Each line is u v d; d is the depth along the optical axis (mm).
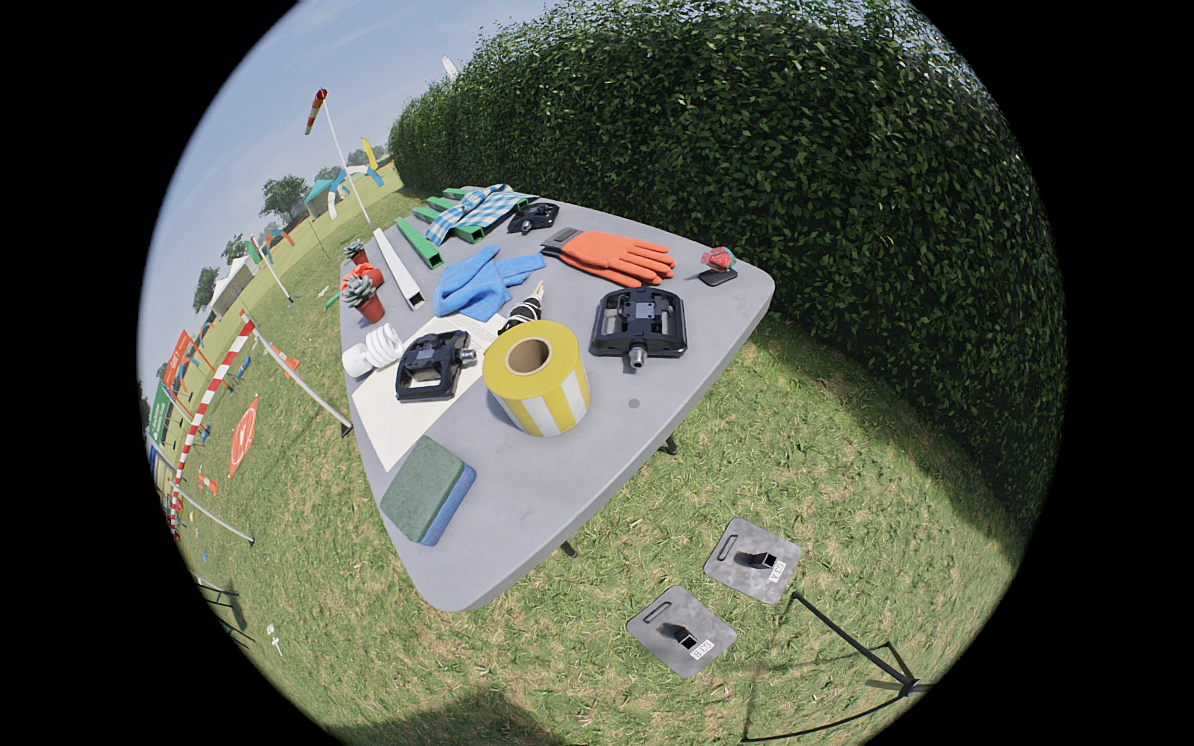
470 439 282
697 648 533
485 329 388
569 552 743
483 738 259
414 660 473
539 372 238
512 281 439
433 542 203
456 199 884
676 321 338
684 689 436
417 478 222
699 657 510
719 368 326
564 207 644
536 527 220
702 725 309
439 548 206
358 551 751
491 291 414
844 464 810
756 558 661
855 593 493
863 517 668
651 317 324
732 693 386
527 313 344
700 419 1054
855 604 462
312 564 644
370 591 640
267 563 520
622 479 262
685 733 295
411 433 290
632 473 277
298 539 711
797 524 735
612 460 255
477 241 583
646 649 559
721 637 543
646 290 355
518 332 271
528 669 520
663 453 989
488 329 387
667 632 588
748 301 369
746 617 574
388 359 348
